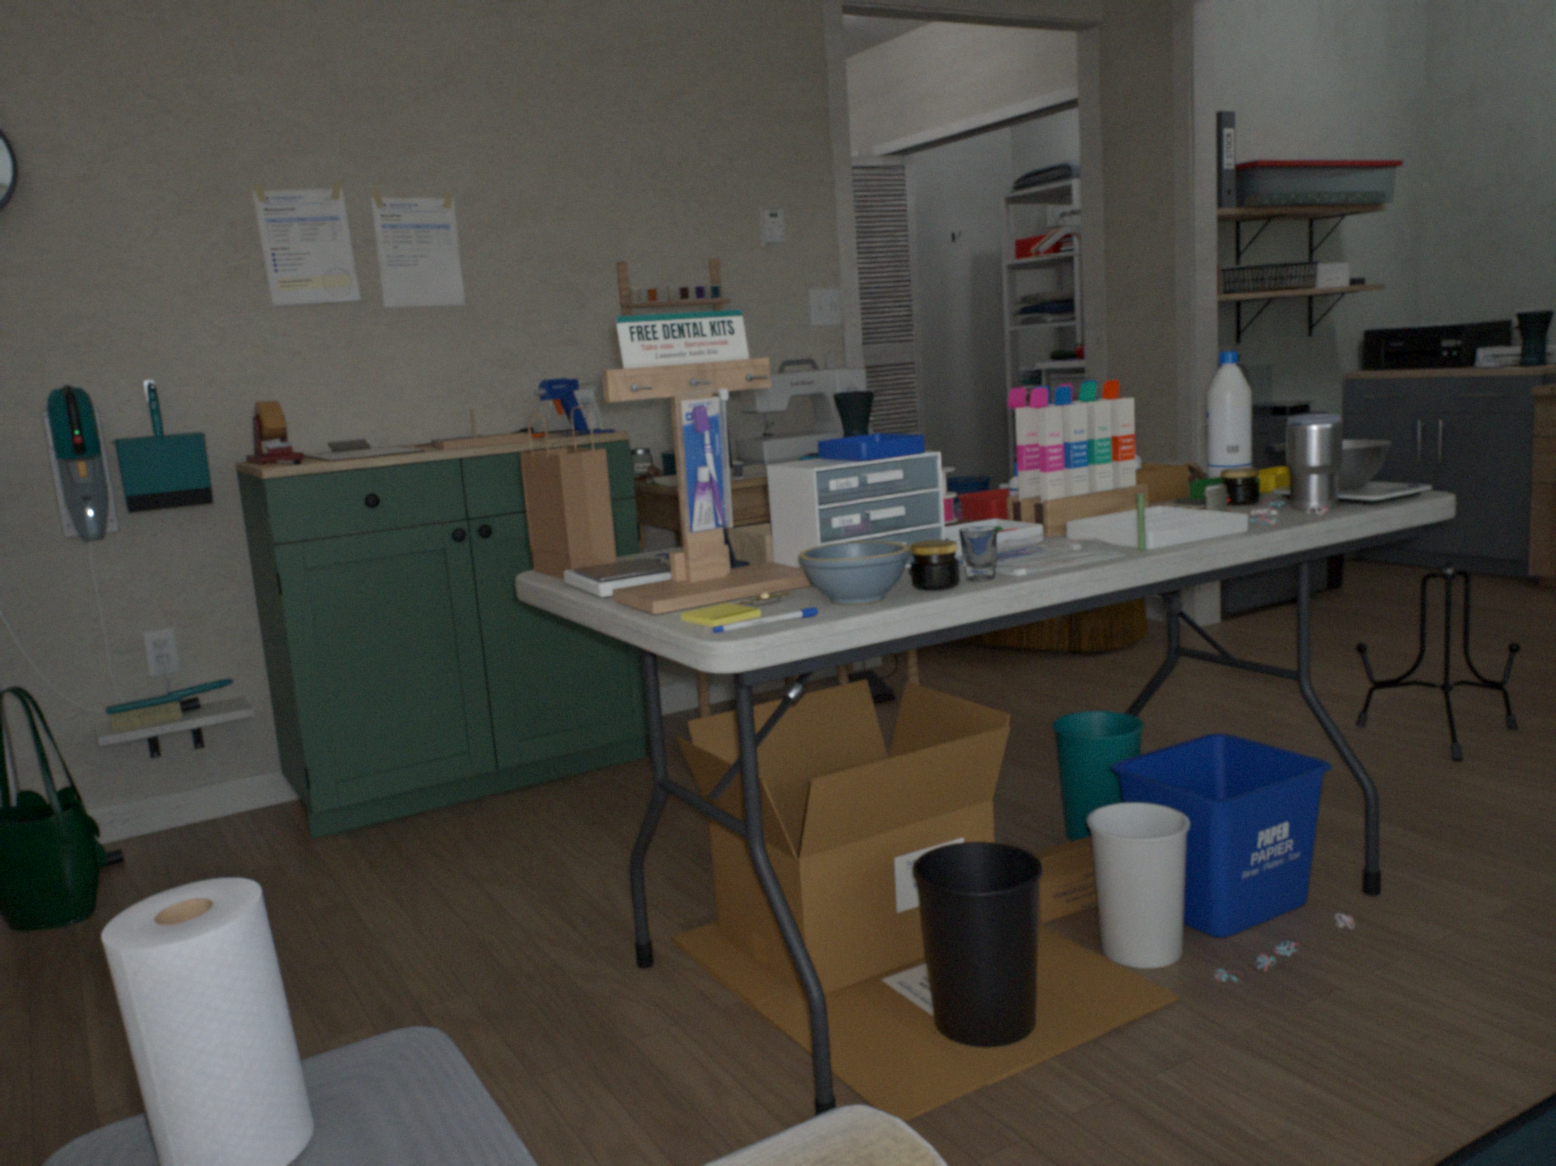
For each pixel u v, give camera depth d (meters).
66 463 2.983
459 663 3.157
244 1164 1.086
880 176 6.695
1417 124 5.447
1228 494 2.175
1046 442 2.133
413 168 3.369
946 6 4.147
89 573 3.097
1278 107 5.007
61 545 3.060
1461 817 2.723
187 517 3.191
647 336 1.800
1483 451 4.925
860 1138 0.750
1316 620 4.506
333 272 3.296
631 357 1.786
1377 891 2.392
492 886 2.730
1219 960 2.194
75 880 2.681
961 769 2.196
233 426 3.220
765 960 2.253
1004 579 1.811
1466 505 5.015
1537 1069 1.832
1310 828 2.330
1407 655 3.982
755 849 1.850
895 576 1.700
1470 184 5.337
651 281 3.749
